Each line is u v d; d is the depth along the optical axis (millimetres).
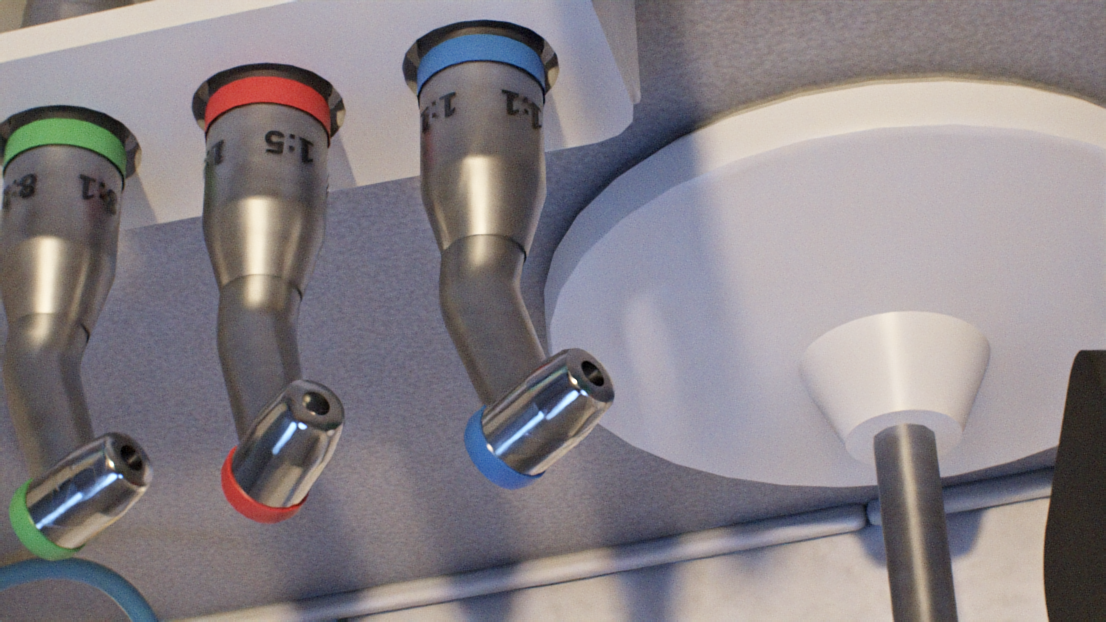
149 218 420
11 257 382
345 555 617
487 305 357
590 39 383
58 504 355
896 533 477
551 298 497
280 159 379
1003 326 493
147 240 493
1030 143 451
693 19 440
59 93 389
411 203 486
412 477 583
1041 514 593
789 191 460
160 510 593
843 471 555
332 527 604
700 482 591
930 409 484
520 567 622
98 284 384
